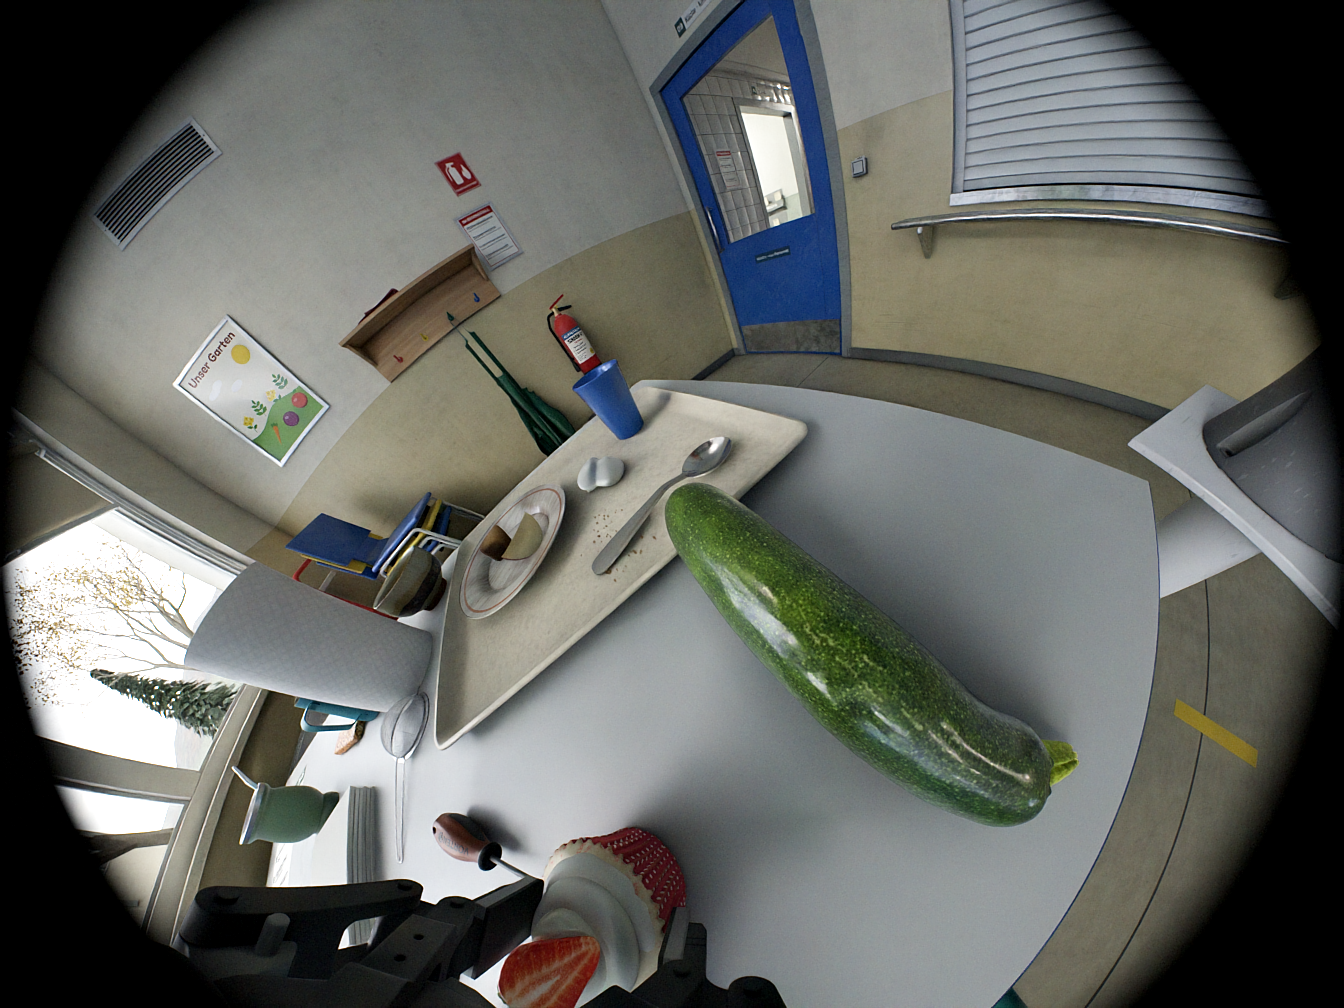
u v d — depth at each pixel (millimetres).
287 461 678
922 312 963
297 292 459
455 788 134
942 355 1036
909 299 965
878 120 434
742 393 302
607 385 281
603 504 274
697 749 110
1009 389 806
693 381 390
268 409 549
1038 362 665
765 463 207
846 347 1460
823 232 999
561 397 1537
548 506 299
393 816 127
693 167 1053
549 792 117
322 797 141
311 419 704
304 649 133
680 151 982
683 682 135
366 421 892
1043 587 76
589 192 978
